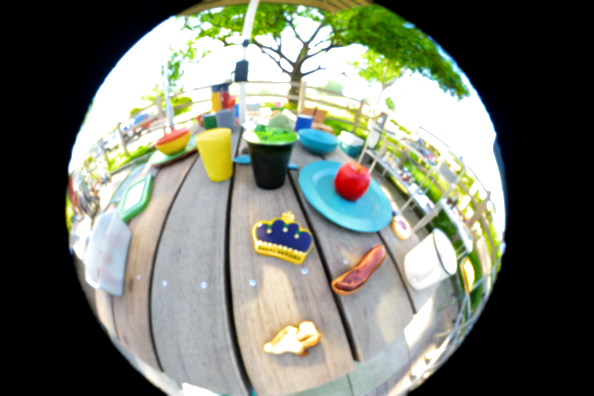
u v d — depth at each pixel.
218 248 0.167
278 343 0.089
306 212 0.241
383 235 0.212
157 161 0.282
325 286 0.148
